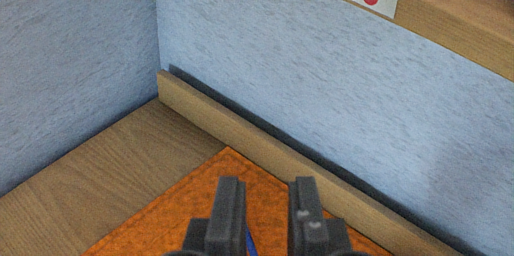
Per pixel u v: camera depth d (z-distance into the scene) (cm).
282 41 62.1
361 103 58.8
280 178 70.5
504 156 49.2
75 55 67.9
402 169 59.6
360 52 55.2
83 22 66.2
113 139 75.0
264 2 60.7
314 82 62.1
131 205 66.5
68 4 62.8
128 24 72.9
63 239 61.9
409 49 50.8
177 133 76.6
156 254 60.9
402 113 55.5
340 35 55.8
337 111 62.0
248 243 61.7
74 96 71.4
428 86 51.5
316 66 60.5
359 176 65.1
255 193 68.6
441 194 57.4
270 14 61.1
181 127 77.6
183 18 72.6
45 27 61.7
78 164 71.1
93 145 73.9
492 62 23.1
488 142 49.7
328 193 65.3
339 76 58.9
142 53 78.2
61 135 72.8
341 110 61.4
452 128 52.0
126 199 67.2
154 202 66.6
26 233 62.0
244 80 70.6
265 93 69.1
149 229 63.5
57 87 68.0
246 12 63.6
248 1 62.4
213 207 12.4
